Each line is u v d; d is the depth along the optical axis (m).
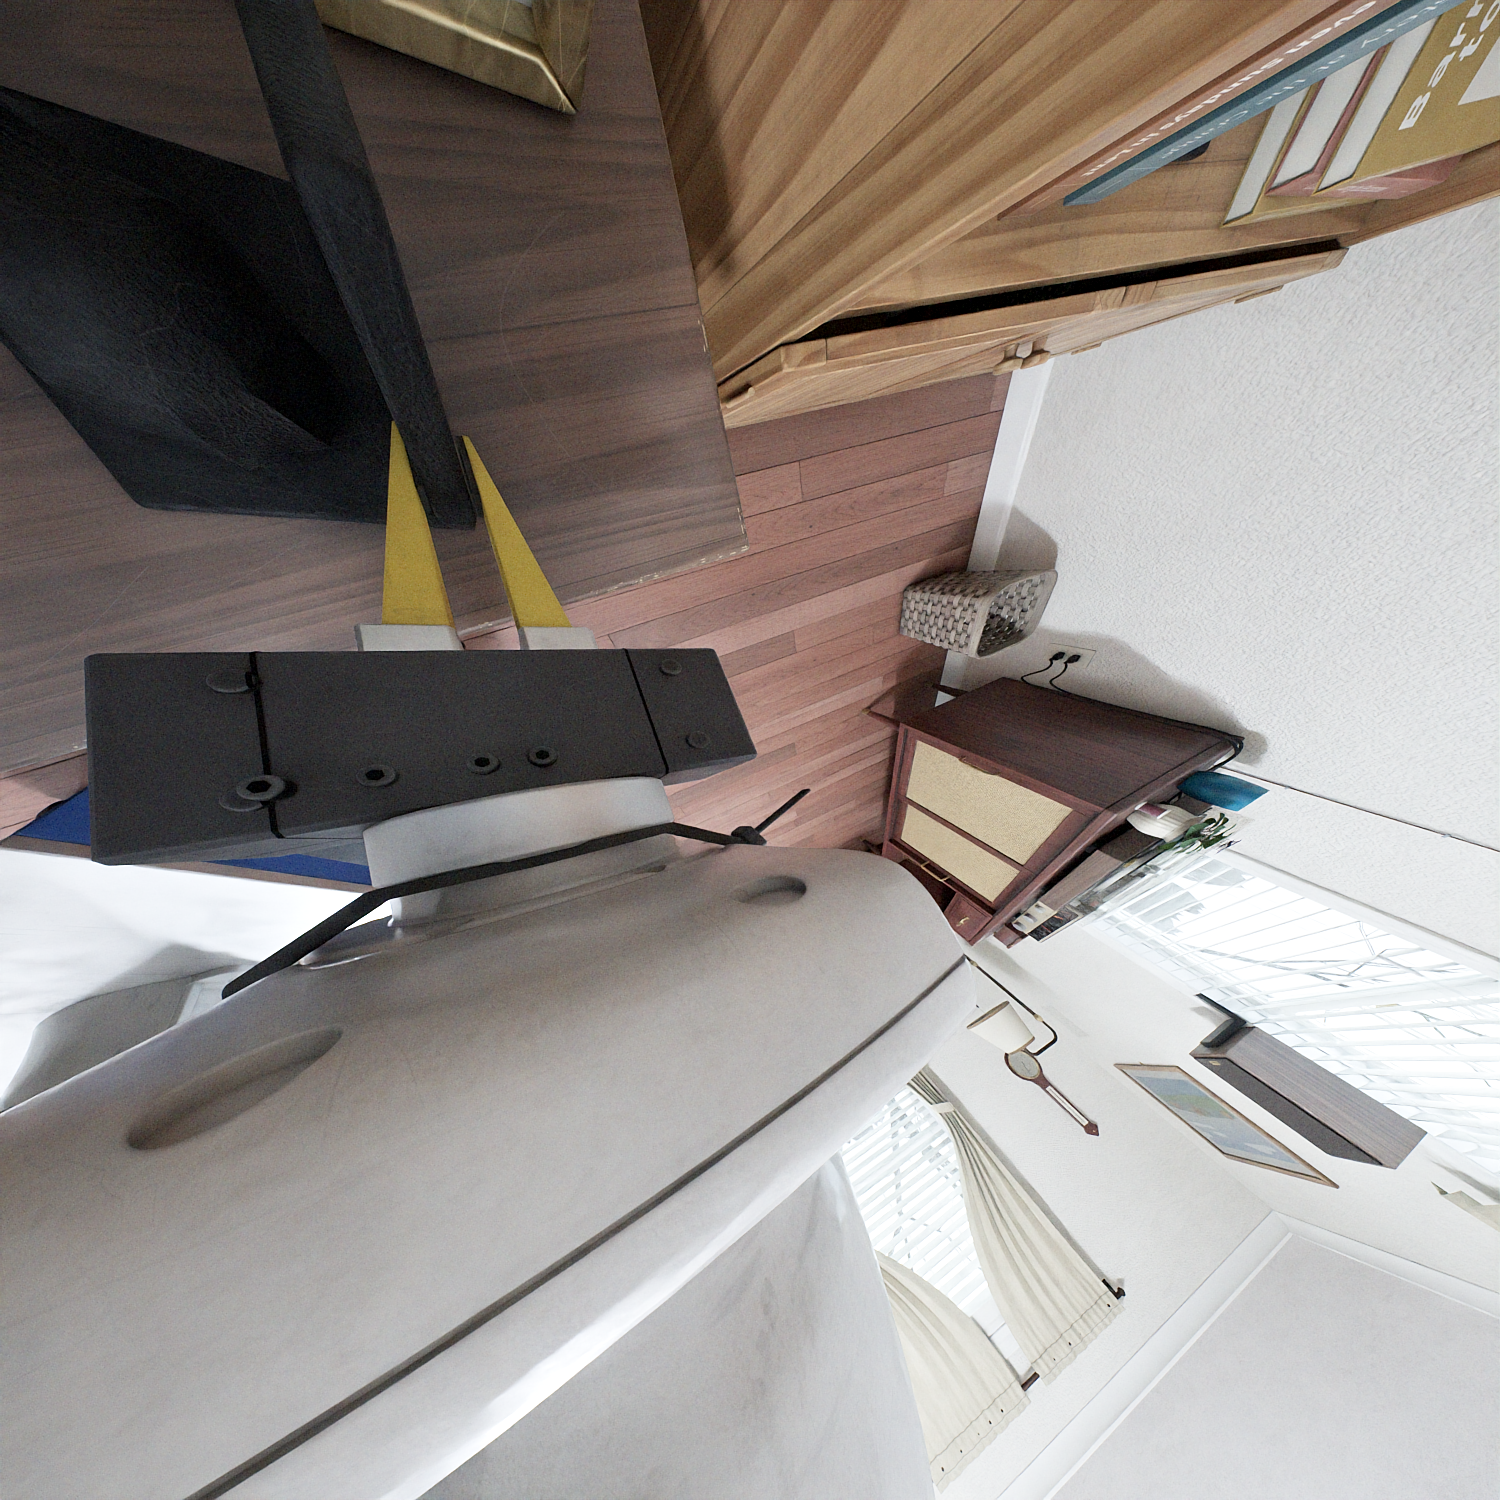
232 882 0.319
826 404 0.590
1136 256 0.367
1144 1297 1.693
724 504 0.236
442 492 0.116
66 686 0.170
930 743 1.129
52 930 0.285
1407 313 0.498
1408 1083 1.068
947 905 1.869
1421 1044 0.952
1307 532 0.654
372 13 0.106
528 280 0.152
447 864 0.065
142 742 0.061
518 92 0.124
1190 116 0.235
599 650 0.099
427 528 0.114
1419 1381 1.152
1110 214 0.335
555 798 0.072
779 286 0.272
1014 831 1.072
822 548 0.900
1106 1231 1.844
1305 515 0.646
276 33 0.061
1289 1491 1.112
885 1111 2.338
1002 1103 2.254
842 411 0.728
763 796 1.493
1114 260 0.361
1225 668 0.835
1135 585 0.873
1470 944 0.787
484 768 0.077
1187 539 0.768
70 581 0.152
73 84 0.101
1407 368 0.518
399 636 0.091
